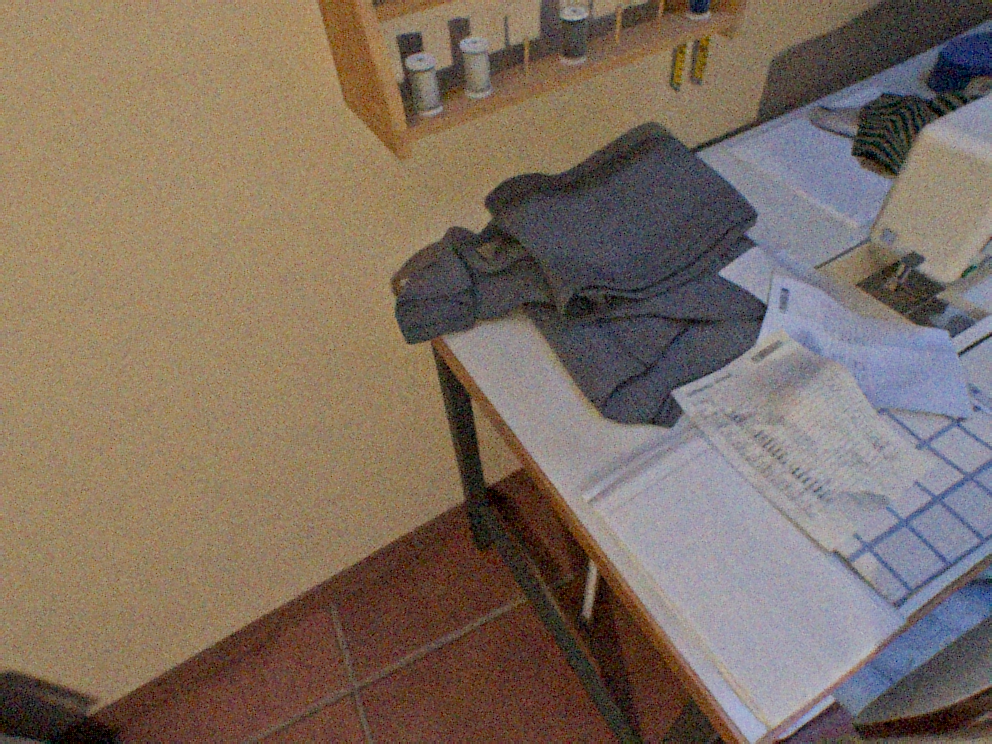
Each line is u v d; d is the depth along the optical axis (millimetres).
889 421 613
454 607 1287
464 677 1200
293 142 650
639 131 906
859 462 583
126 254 634
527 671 1200
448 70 689
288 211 696
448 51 676
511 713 1156
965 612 770
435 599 1300
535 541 1369
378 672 1217
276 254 722
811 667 479
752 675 479
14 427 692
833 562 534
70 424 724
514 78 611
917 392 631
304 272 757
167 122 577
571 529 594
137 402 752
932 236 630
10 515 763
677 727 653
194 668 1182
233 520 983
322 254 754
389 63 520
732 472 593
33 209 568
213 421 832
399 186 750
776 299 687
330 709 1178
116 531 868
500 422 654
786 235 825
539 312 721
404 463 1131
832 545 535
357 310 839
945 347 680
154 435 797
